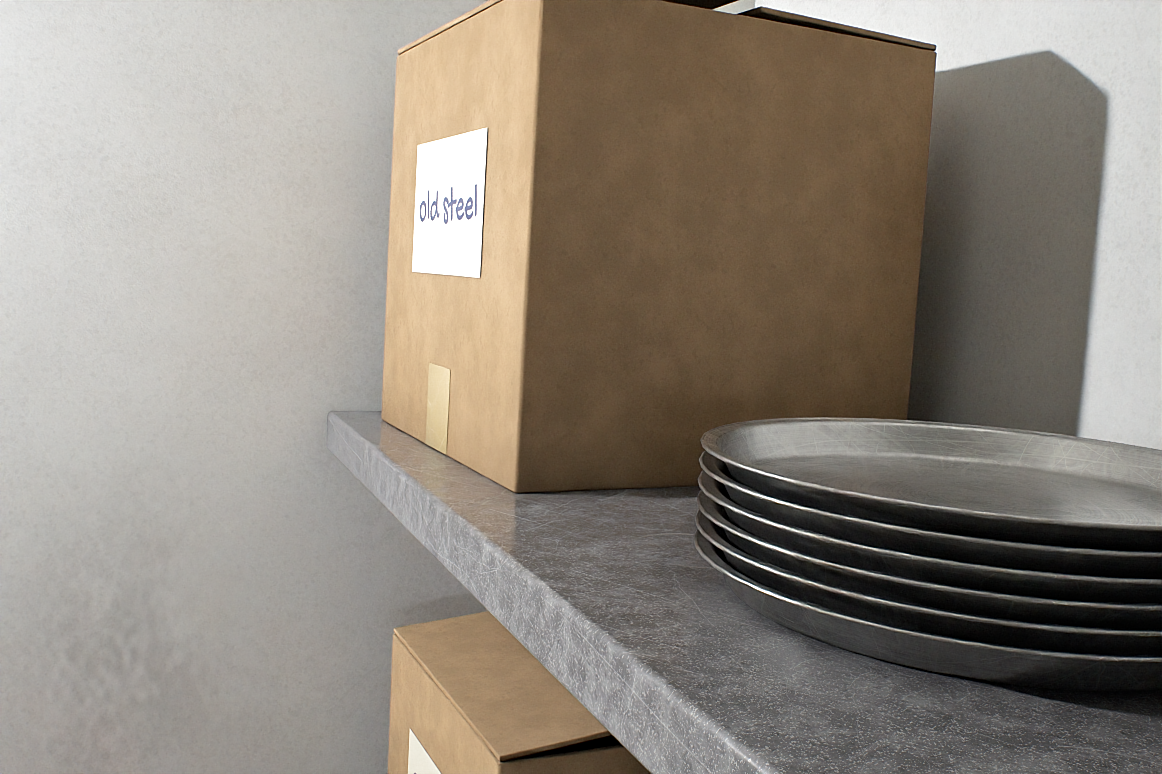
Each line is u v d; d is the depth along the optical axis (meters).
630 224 0.672
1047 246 0.735
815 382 0.745
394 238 0.896
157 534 0.924
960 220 0.813
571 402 0.668
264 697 0.974
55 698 0.907
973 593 0.367
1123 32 0.679
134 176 0.887
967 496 0.489
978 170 0.797
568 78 0.644
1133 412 0.670
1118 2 0.683
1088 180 0.704
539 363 0.656
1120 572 0.369
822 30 0.718
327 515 0.978
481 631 0.919
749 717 0.343
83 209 0.875
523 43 0.654
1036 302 0.744
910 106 0.755
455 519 0.594
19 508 0.881
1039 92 0.743
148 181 0.892
